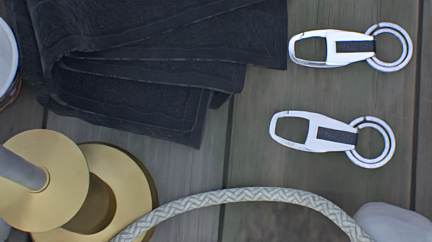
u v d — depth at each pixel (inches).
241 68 23.32
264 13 23.68
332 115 23.71
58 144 17.34
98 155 23.09
